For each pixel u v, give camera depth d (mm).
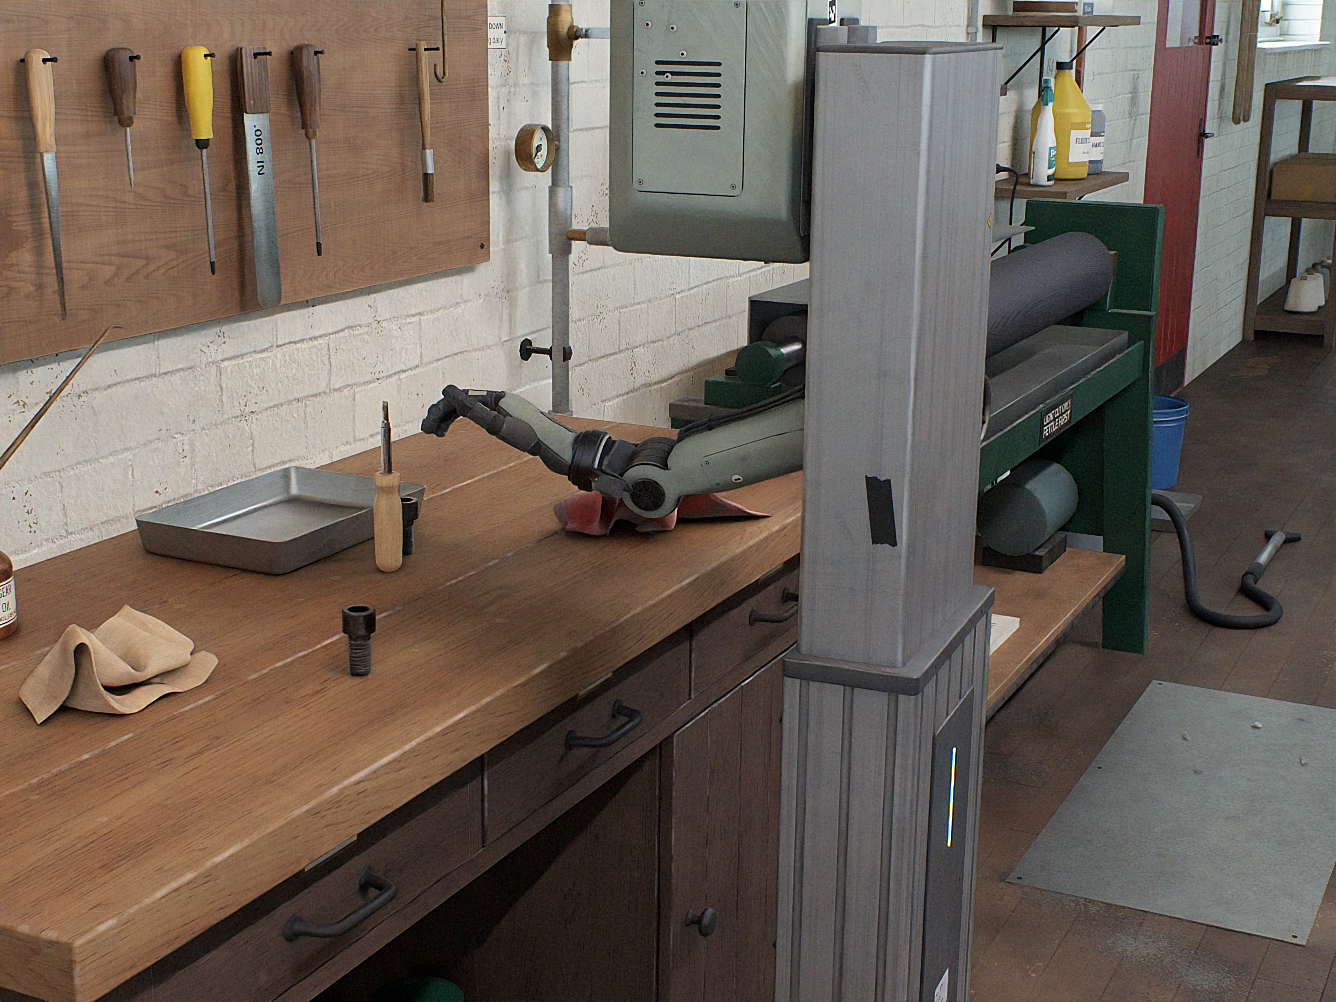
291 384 2405
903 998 1556
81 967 1230
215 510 2180
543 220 2920
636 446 2013
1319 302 8910
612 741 1904
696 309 3453
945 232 1472
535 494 2345
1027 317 3642
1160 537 5484
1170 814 3592
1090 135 5174
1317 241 10622
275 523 2183
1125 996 2936
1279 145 9049
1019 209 5242
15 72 1904
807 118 1482
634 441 2634
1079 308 4073
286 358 2389
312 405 2450
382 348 2575
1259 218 8613
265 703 1639
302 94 2280
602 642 1843
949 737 1600
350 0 2382
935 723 1557
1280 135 9039
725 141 1479
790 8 1438
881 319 1438
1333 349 8565
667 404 3393
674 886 2197
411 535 2079
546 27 2858
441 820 1701
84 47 1984
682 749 2169
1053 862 3384
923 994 1614
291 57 2292
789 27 1442
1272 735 3990
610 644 1859
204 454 2270
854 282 1439
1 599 1778
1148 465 4382
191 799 1442
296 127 2317
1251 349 8537
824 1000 1576
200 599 1919
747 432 1900
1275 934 3132
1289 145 9318
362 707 1633
